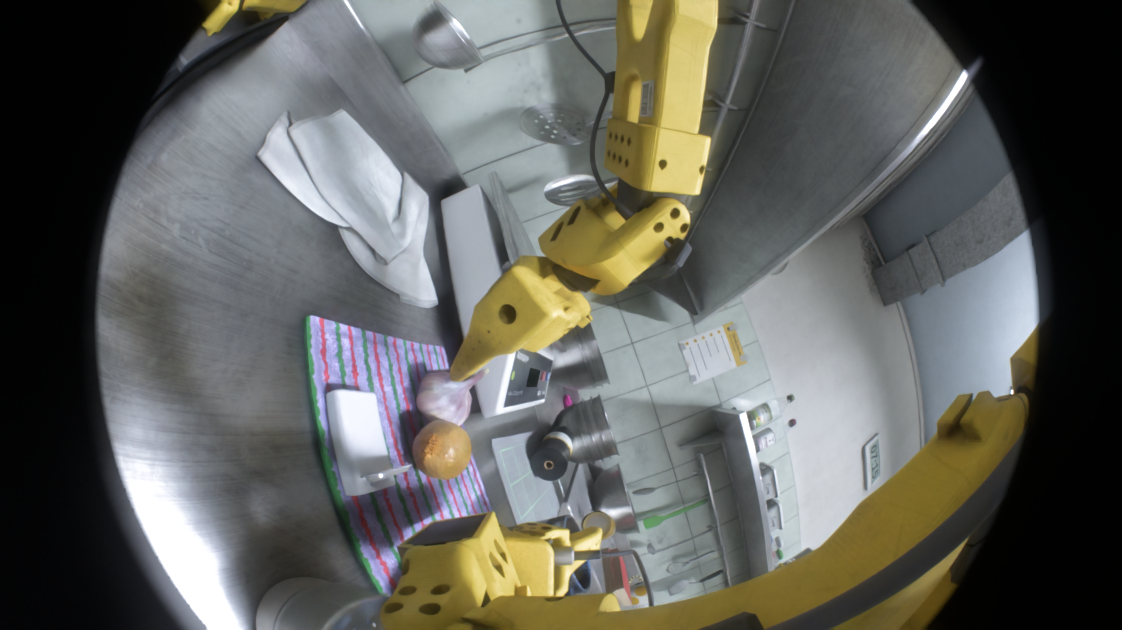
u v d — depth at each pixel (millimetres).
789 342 1172
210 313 61
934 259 592
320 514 91
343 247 184
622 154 116
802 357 1145
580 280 154
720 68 302
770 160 419
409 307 271
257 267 97
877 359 1051
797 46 194
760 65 285
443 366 297
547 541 113
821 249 1242
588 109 367
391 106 234
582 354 822
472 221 383
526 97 319
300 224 136
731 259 724
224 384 63
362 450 126
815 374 1115
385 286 234
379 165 232
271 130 94
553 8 193
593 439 651
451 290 397
